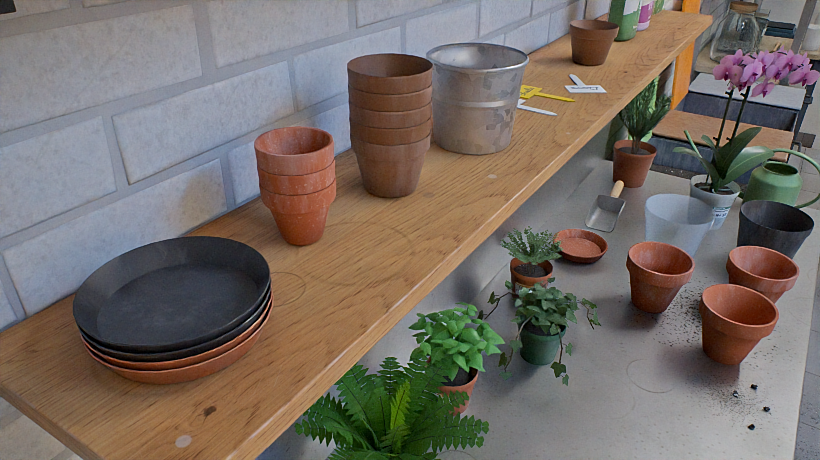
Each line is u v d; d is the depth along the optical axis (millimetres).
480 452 973
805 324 1262
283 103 681
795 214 1417
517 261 1328
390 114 616
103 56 493
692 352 1183
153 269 509
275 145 580
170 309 466
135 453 382
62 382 434
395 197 681
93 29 480
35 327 484
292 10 655
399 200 679
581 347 1191
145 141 546
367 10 762
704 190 1576
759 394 1090
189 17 551
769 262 1291
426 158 778
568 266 1434
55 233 500
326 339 477
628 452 977
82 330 426
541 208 1548
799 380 1122
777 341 1215
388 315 509
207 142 606
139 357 408
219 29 582
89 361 452
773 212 1449
